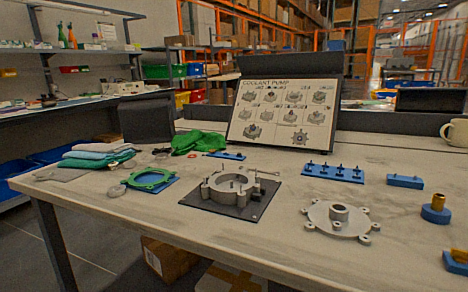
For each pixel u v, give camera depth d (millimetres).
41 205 884
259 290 960
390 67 6117
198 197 659
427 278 399
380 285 390
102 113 3322
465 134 907
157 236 560
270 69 1116
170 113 1175
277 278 441
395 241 480
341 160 866
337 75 991
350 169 775
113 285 1201
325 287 402
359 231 497
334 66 997
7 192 2036
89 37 3063
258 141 1036
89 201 677
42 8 2584
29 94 2554
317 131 953
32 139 2618
